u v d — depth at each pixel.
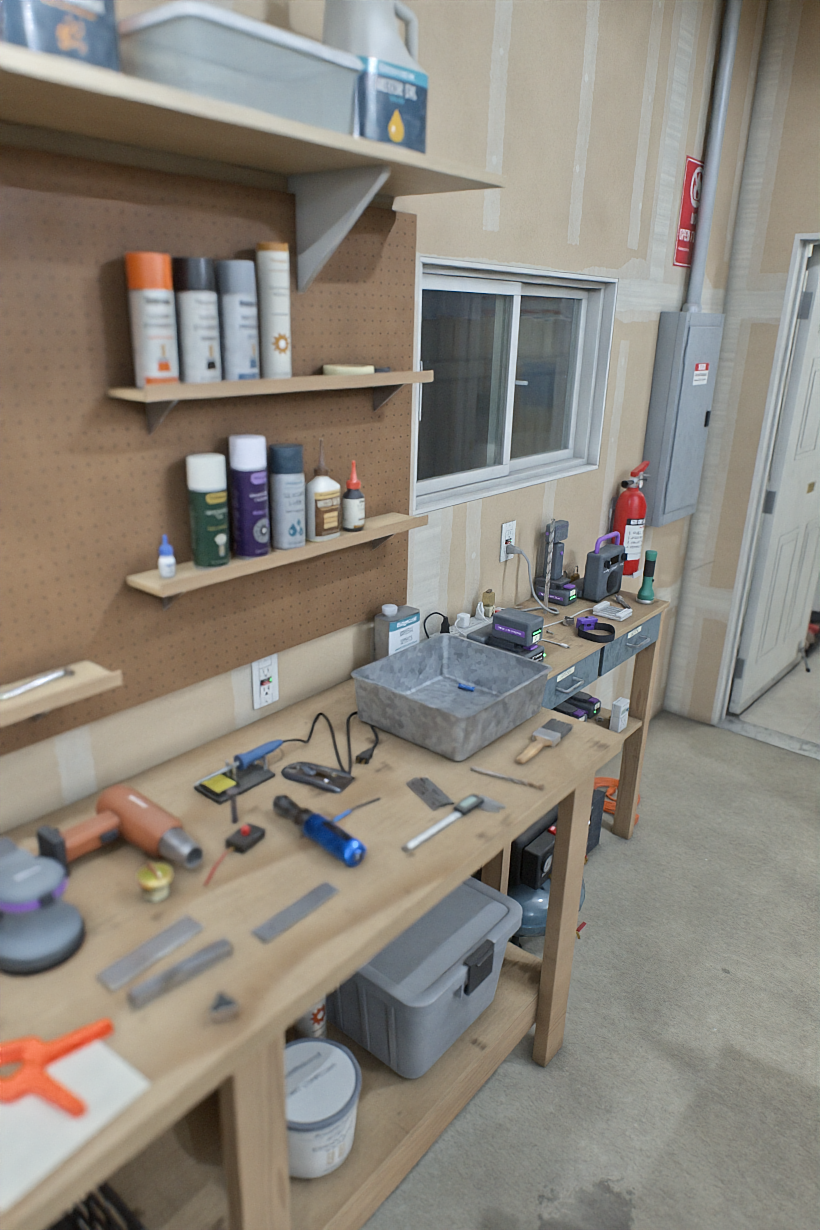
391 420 1.866
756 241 3.143
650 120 2.482
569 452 2.765
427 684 1.973
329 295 1.631
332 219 1.469
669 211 2.722
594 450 2.754
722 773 3.366
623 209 2.486
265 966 1.116
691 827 3.000
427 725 1.652
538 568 2.618
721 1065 2.040
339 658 1.961
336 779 1.558
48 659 1.351
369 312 1.729
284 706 1.852
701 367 2.981
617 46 2.248
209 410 1.477
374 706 1.739
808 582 4.187
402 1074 1.719
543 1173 1.770
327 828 1.346
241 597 1.644
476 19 1.796
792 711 3.918
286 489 1.566
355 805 1.488
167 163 1.326
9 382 1.196
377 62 1.368
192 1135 1.592
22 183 1.145
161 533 1.461
